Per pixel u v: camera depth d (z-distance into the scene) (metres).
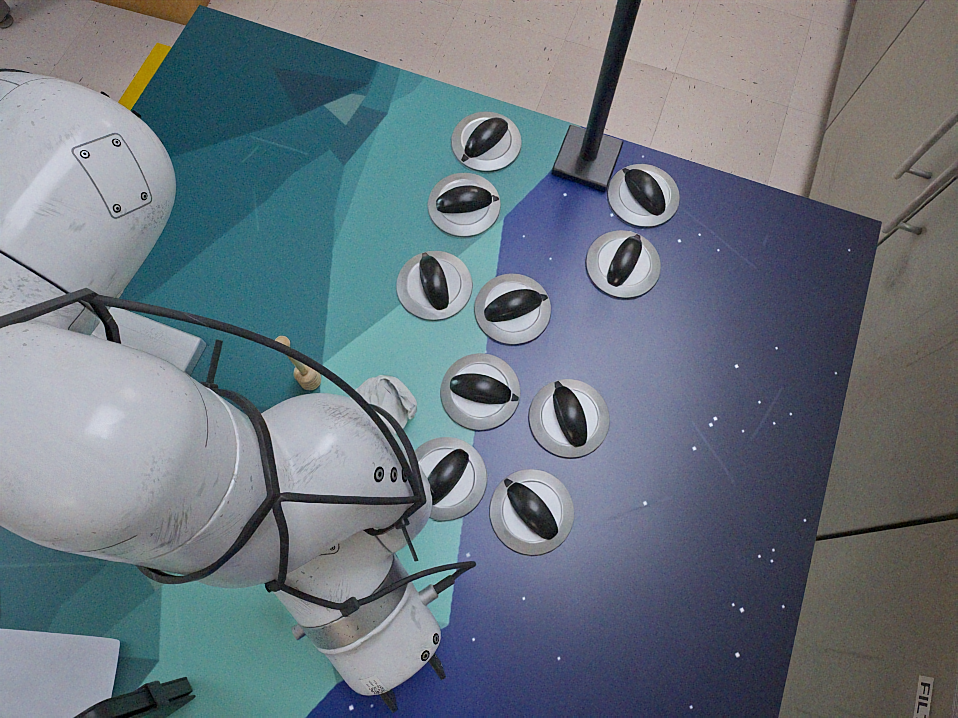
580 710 0.568
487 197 0.705
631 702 0.571
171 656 0.577
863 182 1.267
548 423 0.639
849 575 0.844
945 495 0.714
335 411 0.361
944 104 1.041
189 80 0.766
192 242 0.702
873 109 1.353
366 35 1.869
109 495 0.233
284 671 0.575
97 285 0.295
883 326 0.986
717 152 1.764
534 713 0.567
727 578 0.604
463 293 0.680
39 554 0.602
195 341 0.649
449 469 0.607
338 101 0.760
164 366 0.264
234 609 0.590
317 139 0.743
